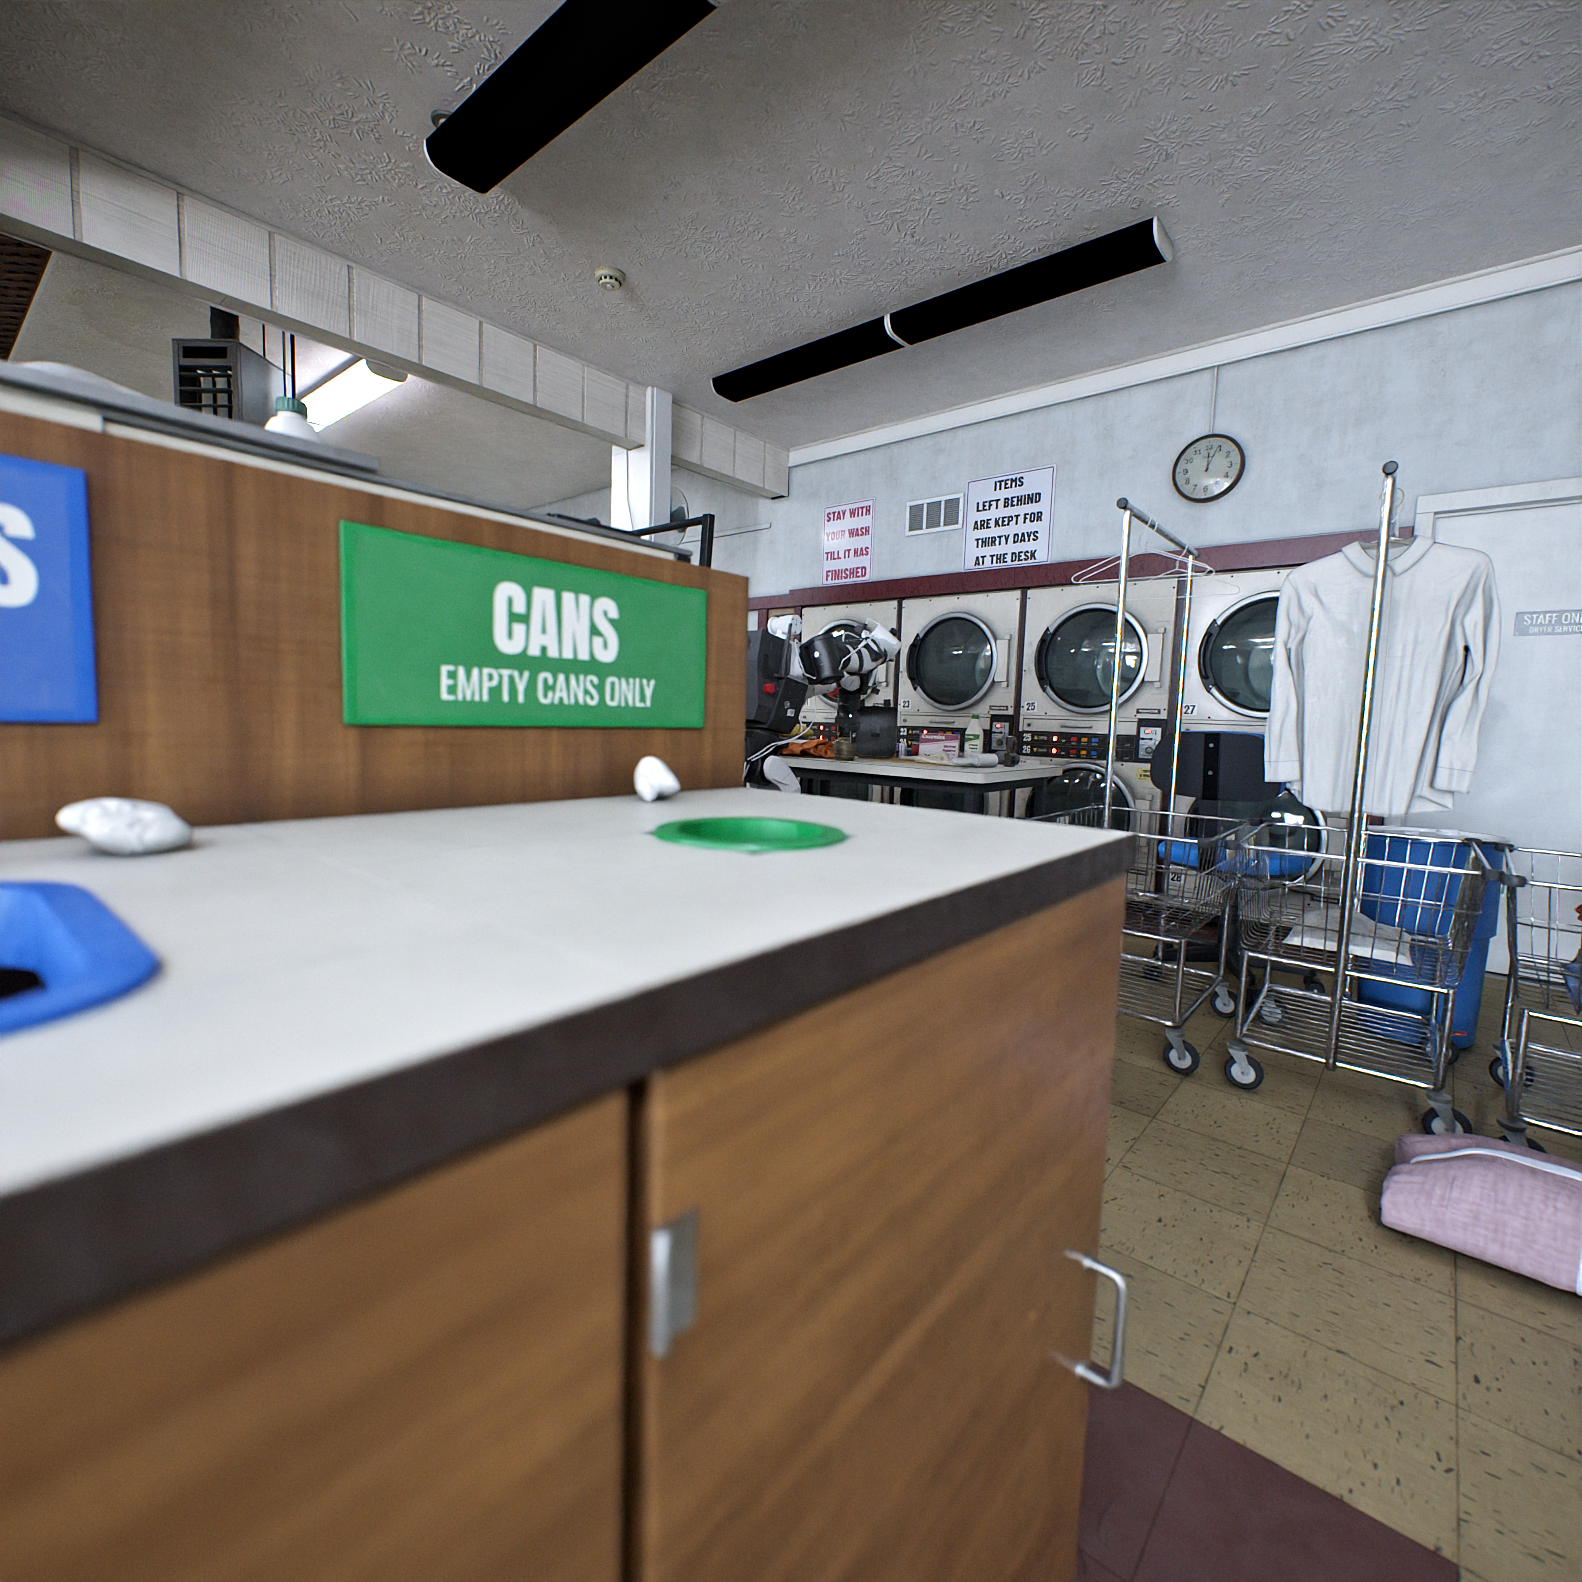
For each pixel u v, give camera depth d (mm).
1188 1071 2310
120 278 3813
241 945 316
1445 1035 1953
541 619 793
